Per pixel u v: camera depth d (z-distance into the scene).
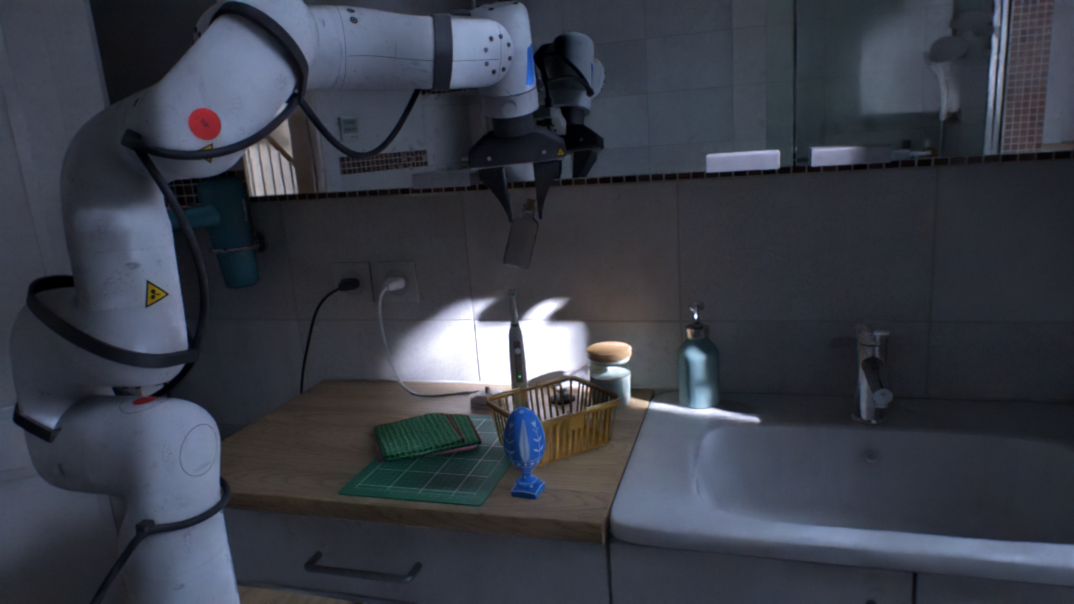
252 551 1.087
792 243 1.205
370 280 1.444
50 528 1.413
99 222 0.614
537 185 1.012
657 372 1.327
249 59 0.615
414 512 0.969
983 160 1.098
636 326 1.317
